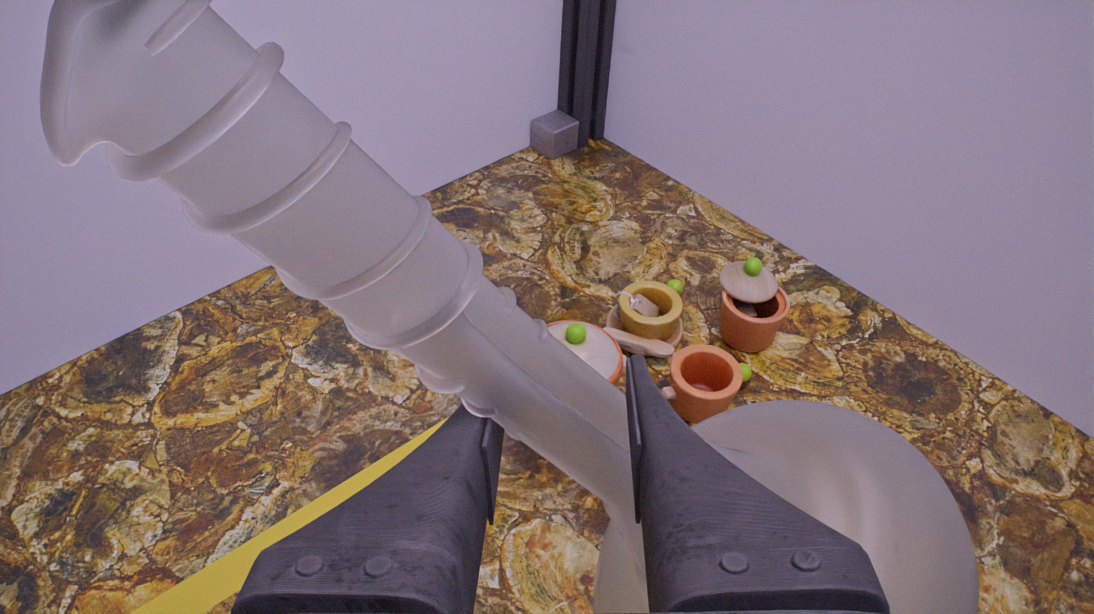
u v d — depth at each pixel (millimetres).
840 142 721
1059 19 538
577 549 568
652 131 892
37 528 554
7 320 610
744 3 730
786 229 813
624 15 845
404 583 130
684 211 858
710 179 860
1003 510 601
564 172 900
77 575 530
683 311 747
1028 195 612
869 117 688
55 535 551
